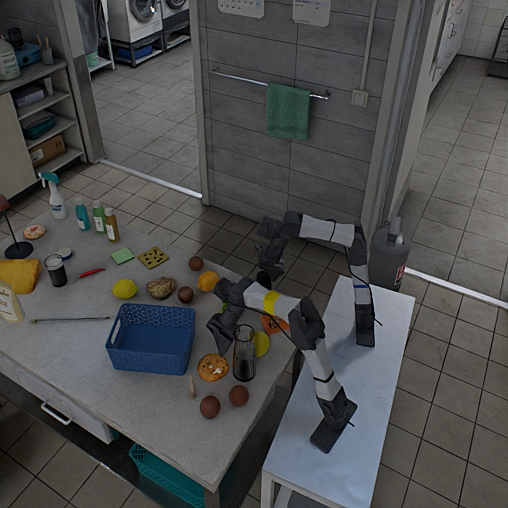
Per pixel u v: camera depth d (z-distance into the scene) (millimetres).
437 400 2430
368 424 1581
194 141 4515
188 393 1584
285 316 1427
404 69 2448
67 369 1658
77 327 1800
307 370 1742
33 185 3872
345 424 1571
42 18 3616
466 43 6192
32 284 1954
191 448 1441
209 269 2040
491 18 5910
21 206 3725
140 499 2070
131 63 5930
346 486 1430
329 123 2827
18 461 2199
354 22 2454
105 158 4280
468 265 3195
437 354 2646
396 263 2446
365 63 2521
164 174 4073
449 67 5944
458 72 5817
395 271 2480
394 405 2409
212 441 1458
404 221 3563
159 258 2082
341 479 1446
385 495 2080
